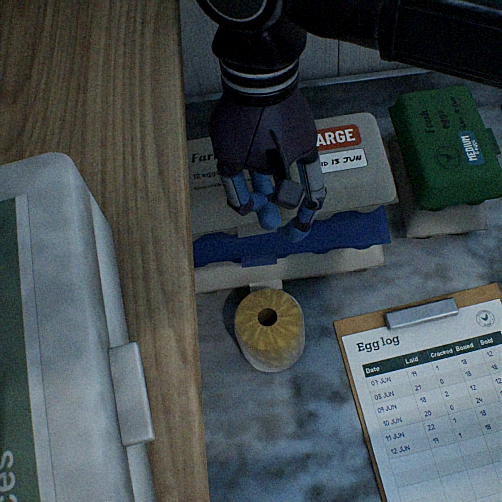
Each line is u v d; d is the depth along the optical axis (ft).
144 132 1.302
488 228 2.740
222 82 1.561
